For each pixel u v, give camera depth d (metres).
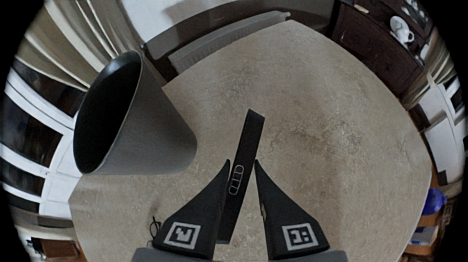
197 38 0.845
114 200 0.413
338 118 0.408
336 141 0.384
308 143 0.397
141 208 0.393
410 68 0.601
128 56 0.224
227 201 0.165
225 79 0.519
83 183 0.462
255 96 0.475
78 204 0.425
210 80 0.528
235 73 0.524
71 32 0.176
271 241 0.067
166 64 0.867
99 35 0.302
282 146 0.405
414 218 0.186
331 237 0.290
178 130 0.301
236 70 0.529
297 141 0.404
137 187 0.420
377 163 0.331
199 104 0.494
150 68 0.737
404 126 0.340
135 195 0.411
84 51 0.297
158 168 0.269
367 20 0.784
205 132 0.453
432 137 0.628
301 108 0.438
